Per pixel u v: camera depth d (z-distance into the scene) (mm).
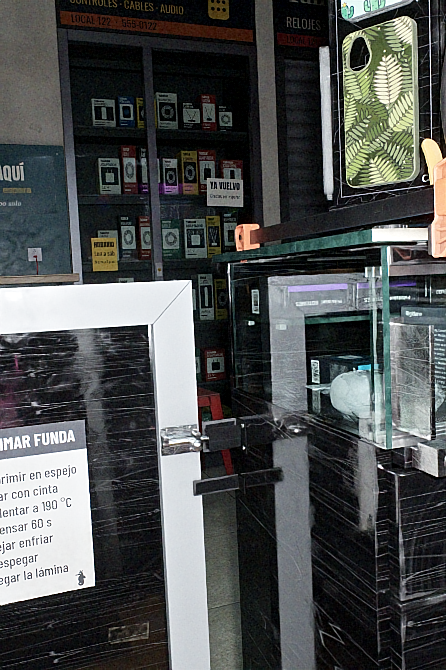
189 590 812
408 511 511
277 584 729
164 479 791
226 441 794
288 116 3341
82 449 767
